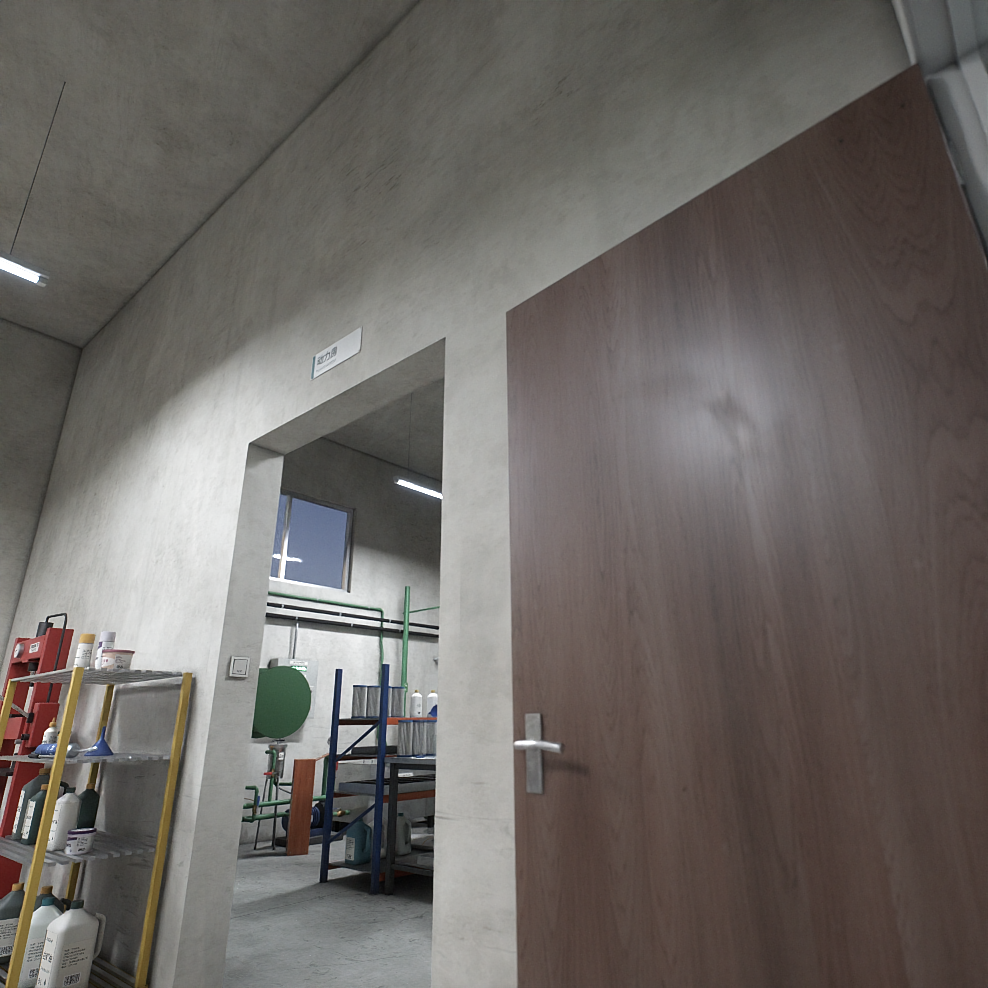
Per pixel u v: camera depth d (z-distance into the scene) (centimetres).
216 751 271.0
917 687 86.6
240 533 302.7
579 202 204.2
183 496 353.9
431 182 267.2
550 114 226.0
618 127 201.3
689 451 120.8
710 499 115.3
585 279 152.7
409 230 268.8
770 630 102.2
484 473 200.5
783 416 109.4
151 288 505.2
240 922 367.8
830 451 102.4
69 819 263.1
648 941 104.0
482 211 237.8
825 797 91.2
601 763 118.0
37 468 556.3
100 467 470.4
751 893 94.9
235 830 269.4
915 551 90.6
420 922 363.3
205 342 394.1
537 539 143.2
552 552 139.1
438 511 931.9
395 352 251.6
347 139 333.9
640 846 108.8
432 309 242.6
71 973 238.7
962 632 84.6
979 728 81.0
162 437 400.5
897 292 101.0
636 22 208.6
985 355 90.4
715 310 124.4
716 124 175.9
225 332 376.5
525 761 130.5
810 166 117.3
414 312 250.1
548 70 233.5
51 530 513.6
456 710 182.7
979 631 83.3
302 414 289.1
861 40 153.6
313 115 374.1
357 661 763.0
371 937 338.6
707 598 111.1
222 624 286.6
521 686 136.1
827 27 160.7
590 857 115.0
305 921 368.0
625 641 120.7
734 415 116.0
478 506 198.4
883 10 151.8
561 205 209.5
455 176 256.2
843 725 91.7
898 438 95.8
